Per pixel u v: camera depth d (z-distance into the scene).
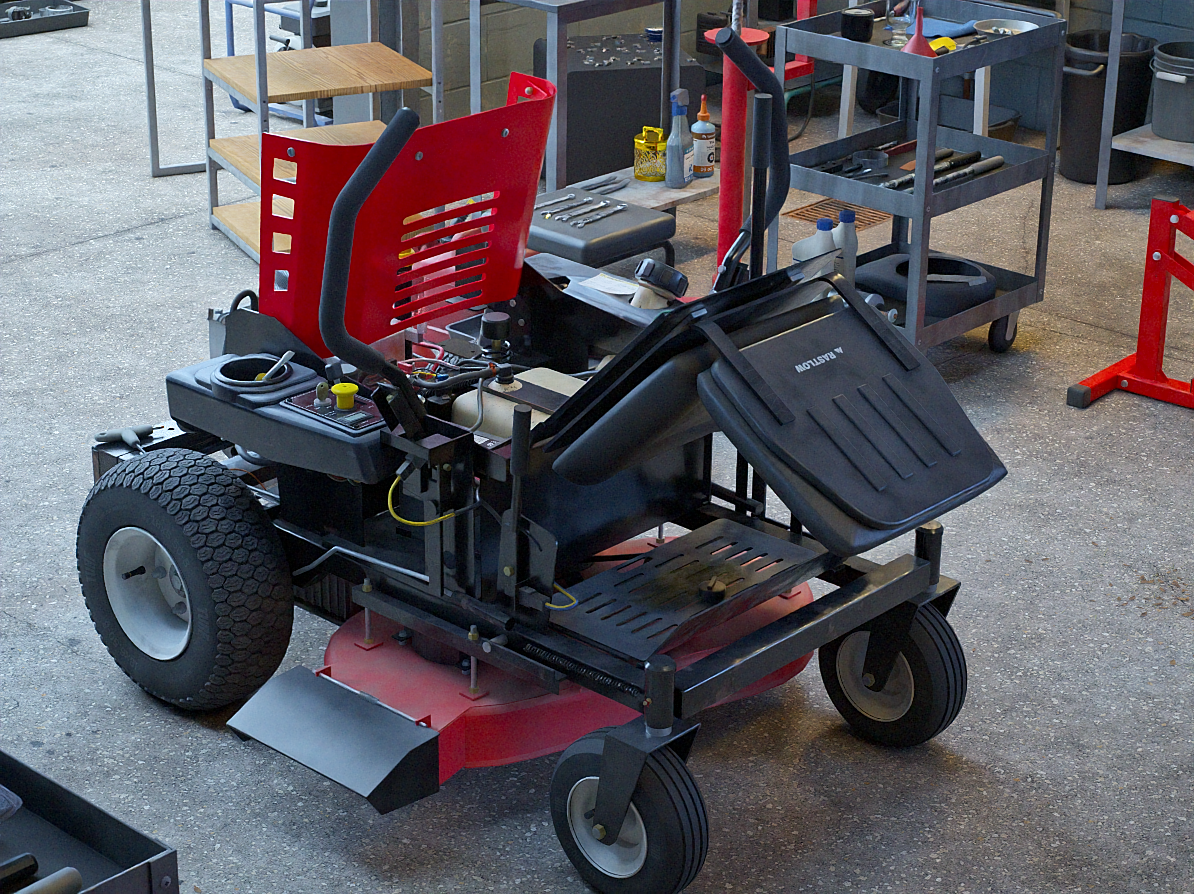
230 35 7.738
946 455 3.593
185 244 6.611
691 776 3.611
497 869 3.780
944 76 5.339
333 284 3.510
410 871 3.772
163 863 2.216
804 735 4.178
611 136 6.903
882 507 3.456
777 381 3.540
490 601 3.892
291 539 4.129
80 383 5.655
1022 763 4.099
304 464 3.834
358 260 3.963
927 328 5.561
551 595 3.748
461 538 3.837
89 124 7.717
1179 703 4.298
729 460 5.280
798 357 3.596
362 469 3.760
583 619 3.821
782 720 4.225
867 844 3.859
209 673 4.096
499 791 3.995
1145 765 4.097
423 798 3.972
